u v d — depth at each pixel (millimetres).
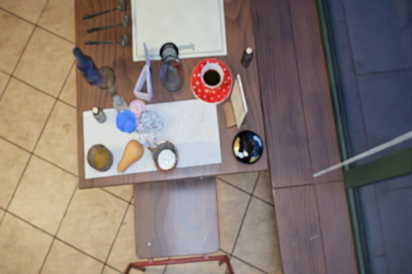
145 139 1403
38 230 2077
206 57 1475
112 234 2076
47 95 2217
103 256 2054
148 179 1387
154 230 1637
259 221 2093
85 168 1393
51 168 2139
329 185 1504
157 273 2040
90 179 1386
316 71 1591
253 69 1467
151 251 1621
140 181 1386
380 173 1219
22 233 2073
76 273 2037
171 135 1415
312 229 1473
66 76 2239
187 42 1482
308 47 1610
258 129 1424
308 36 1619
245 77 1461
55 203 2104
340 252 1458
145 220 1645
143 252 1621
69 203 2107
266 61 1598
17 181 2125
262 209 2105
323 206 1489
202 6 1510
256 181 2136
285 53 1605
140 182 1387
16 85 2228
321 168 1517
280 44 1612
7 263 2044
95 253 2057
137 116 1390
